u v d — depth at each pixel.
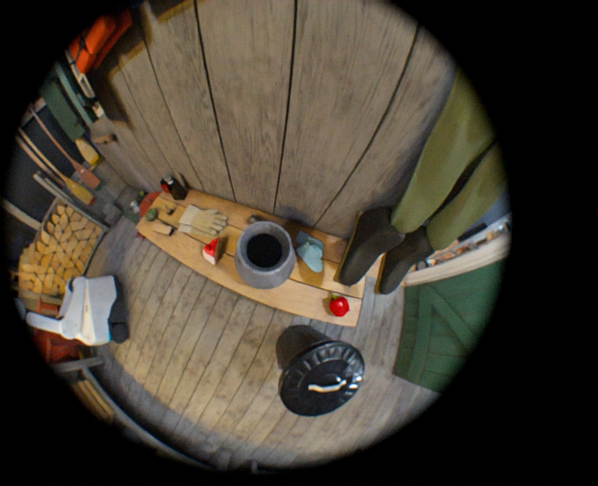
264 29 0.102
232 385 0.513
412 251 0.229
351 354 0.299
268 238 0.549
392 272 0.287
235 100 0.260
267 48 0.137
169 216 0.673
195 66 0.190
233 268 0.538
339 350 0.319
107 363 0.386
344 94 0.165
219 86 0.234
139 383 0.384
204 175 0.602
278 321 0.765
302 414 0.178
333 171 0.332
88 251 0.859
